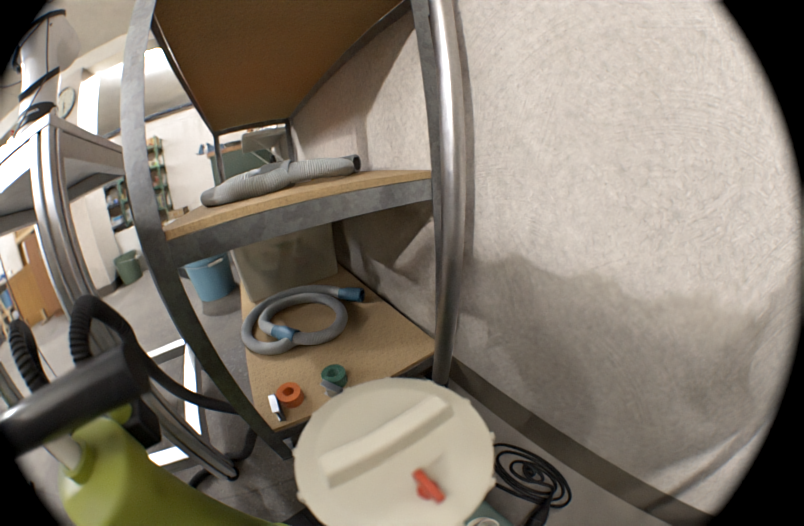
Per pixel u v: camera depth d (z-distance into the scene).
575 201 0.223
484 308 0.406
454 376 0.543
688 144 0.081
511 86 0.235
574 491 0.206
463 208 0.298
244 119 0.937
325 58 0.514
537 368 0.324
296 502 0.280
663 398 0.126
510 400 0.390
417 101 0.387
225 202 0.318
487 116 0.286
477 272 0.399
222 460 0.299
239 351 0.703
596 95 0.152
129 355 0.075
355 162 0.549
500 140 0.284
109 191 2.379
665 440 0.102
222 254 1.046
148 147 2.437
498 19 0.195
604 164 0.177
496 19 0.197
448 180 0.285
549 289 0.284
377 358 0.510
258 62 0.435
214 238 0.230
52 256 0.087
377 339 0.570
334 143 0.753
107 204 2.321
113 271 1.262
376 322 0.633
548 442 0.309
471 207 0.370
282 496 0.288
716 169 0.059
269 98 0.749
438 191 0.380
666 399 0.122
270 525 0.165
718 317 0.071
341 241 0.961
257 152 1.980
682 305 0.118
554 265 0.270
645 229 0.153
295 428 0.366
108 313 0.131
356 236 0.812
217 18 0.206
